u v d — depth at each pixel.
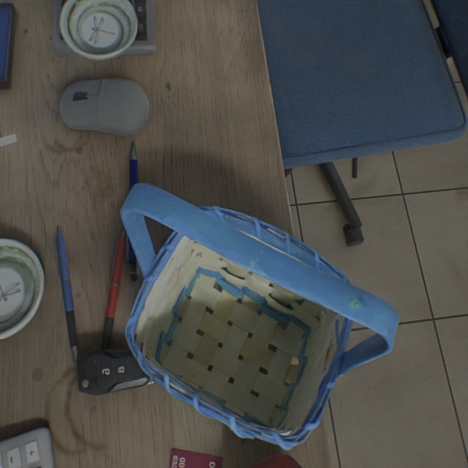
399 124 0.973
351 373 1.264
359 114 0.965
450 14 0.999
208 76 0.641
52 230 0.557
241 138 0.614
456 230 1.420
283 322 0.529
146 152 0.598
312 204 1.415
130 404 0.501
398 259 1.377
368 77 0.992
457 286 1.363
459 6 0.968
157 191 0.327
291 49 1.006
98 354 0.493
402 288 1.350
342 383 1.254
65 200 0.570
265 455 0.495
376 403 1.244
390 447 1.211
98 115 0.573
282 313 0.523
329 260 1.362
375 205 1.428
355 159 1.038
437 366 1.286
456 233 1.417
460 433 1.234
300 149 0.946
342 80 0.985
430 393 1.261
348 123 0.959
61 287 0.536
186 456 0.488
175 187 0.585
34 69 0.625
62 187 0.575
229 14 0.677
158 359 0.495
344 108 0.965
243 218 0.460
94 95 0.578
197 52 0.652
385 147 0.972
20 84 0.617
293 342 0.529
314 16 1.054
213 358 0.519
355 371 1.266
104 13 0.623
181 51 0.651
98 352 0.494
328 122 0.956
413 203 1.439
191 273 0.519
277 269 0.318
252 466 0.463
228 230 0.324
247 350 0.525
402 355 1.289
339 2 1.069
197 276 0.538
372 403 1.243
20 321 0.504
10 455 0.463
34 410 0.493
